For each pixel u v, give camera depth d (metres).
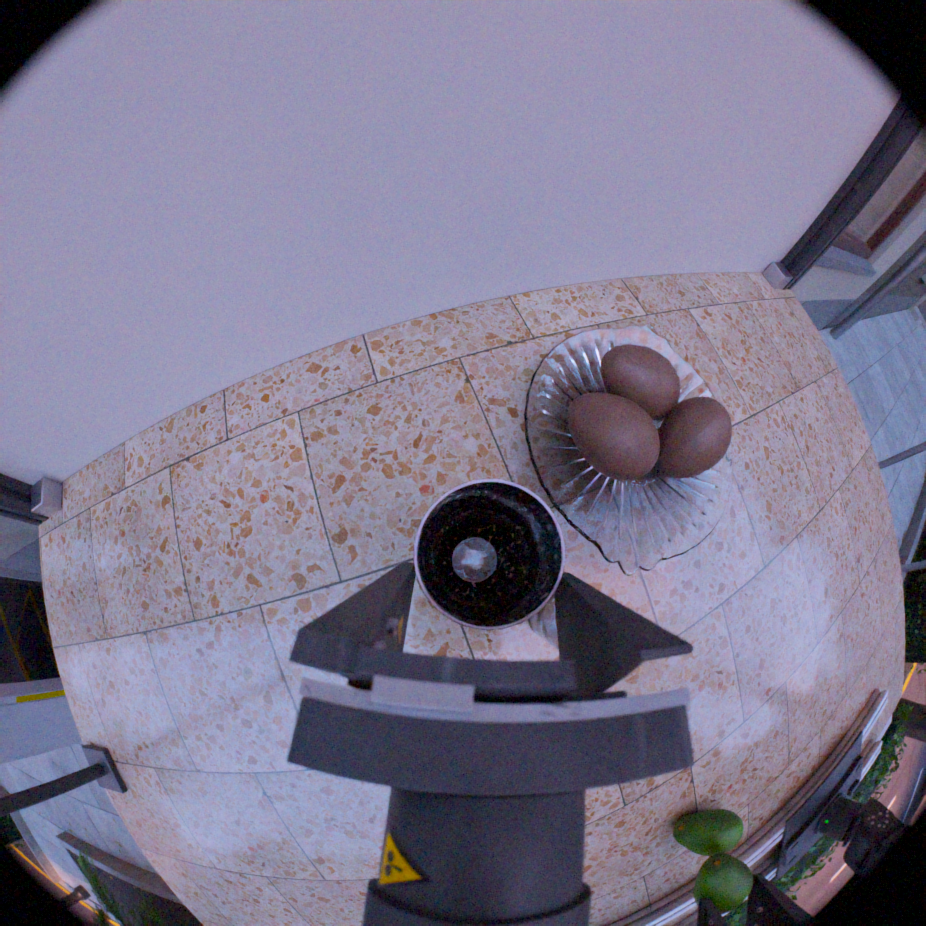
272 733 0.213
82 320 0.144
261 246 0.184
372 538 0.264
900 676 0.171
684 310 0.339
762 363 0.325
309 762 0.056
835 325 1.591
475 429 0.290
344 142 0.138
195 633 0.235
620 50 0.091
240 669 0.229
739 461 0.286
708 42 0.063
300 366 0.306
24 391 0.143
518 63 0.106
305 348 0.301
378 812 0.195
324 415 0.292
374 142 0.144
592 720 0.065
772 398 0.310
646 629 0.093
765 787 0.172
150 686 0.214
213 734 0.207
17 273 0.075
